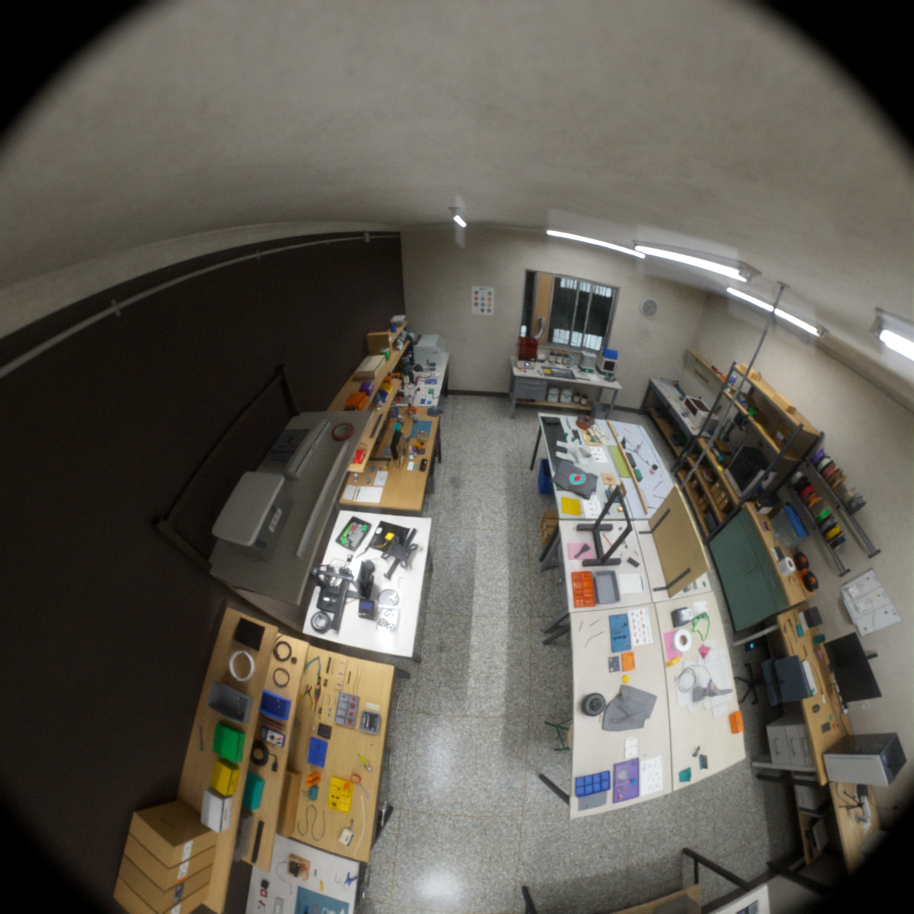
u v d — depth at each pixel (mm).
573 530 1930
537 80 103
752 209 191
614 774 742
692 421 2932
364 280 2077
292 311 1236
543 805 1016
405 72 98
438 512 3000
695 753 678
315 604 1556
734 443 2481
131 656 364
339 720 1057
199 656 649
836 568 863
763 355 1779
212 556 821
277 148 200
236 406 972
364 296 2157
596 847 664
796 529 1286
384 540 1905
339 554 1820
